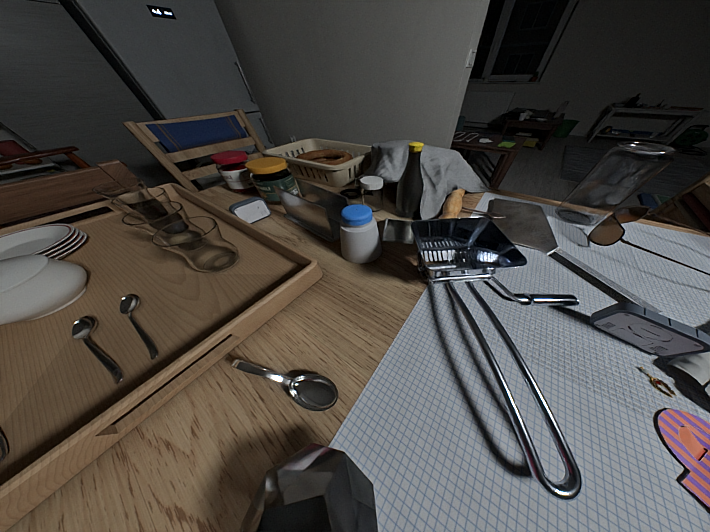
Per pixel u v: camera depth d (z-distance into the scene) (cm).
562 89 311.3
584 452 15.2
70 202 42.0
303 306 25.2
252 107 187.3
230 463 15.0
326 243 34.6
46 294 22.5
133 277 28.6
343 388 18.5
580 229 36.6
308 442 15.8
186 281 27.9
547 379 18.8
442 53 102.2
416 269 29.7
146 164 158.5
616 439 15.7
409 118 132.9
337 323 23.4
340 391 18.3
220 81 162.0
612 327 21.2
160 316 23.8
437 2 91.4
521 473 14.4
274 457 15.2
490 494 13.7
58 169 162.4
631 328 20.0
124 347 21.1
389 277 28.6
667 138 271.5
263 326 23.2
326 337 22.1
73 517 13.2
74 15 117.0
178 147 84.1
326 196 35.6
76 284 24.8
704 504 13.3
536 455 13.5
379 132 151.9
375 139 157.9
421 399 17.8
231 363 20.3
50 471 13.1
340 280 28.3
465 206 43.6
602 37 263.0
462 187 45.3
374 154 47.6
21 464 14.8
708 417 16.6
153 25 126.1
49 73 113.1
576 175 206.2
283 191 34.5
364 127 156.1
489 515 13.1
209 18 142.4
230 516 13.2
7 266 22.2
